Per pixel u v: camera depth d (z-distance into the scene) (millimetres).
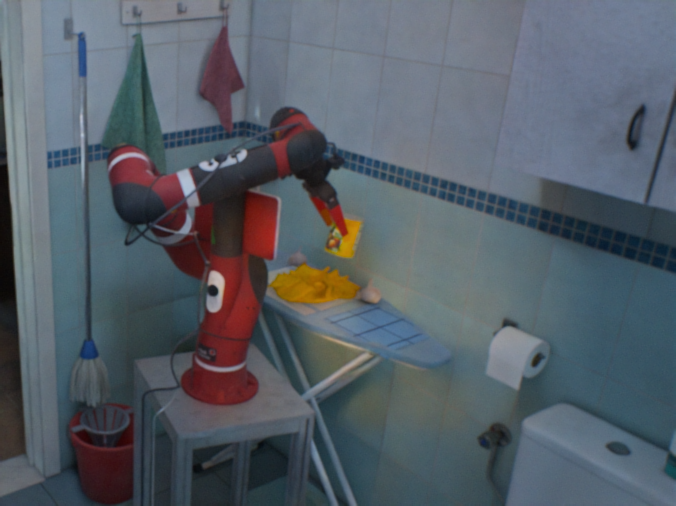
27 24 2328
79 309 2808
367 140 2395
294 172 1779
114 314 2895
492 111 2017
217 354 2043
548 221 1949
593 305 1896
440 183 2200
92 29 2450
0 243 4230
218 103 2749
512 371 1989
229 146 2884
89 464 2782
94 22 2445
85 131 2454
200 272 2105
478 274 2156
